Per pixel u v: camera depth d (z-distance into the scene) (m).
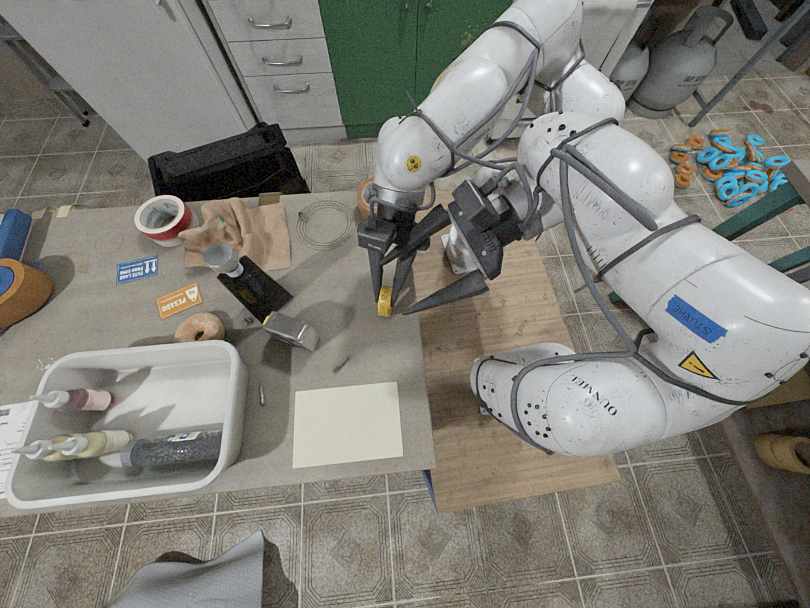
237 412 0.478
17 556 1.071
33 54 1.605
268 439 0.497
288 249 0.630
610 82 0.374
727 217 1.674
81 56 1.154
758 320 0.181
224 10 1.201
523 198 0.339
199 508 1.131
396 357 0.551
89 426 0.498
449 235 0.779
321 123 1.681
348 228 0.656
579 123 0.277
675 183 1.741
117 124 1.405
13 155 1.795
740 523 1.130
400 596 1.039
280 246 0.632
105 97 1.294
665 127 1.944
